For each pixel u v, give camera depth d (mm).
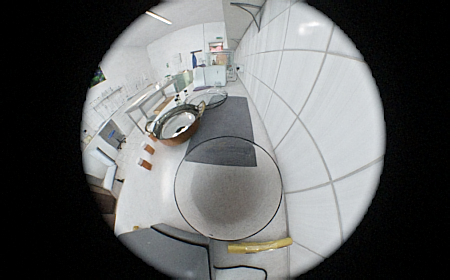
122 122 1010
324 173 73
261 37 195
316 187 82
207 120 344
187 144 268
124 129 1107
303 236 51
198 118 257
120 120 928
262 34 177
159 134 248
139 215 75
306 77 95
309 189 96
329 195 50
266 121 319
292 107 160
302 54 77
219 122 338
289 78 146
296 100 142
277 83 204
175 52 1766
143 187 141
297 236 63
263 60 253
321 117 84
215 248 78
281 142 218
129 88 1168
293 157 162
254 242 90
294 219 100
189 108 326
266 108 310
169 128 301
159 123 255
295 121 157
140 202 105
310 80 88
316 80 76
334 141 61
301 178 125
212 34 1502
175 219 113
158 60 1742
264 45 202
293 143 165
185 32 1179
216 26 1231
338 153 53
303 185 114
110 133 654
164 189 160
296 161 150
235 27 297
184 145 264
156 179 172
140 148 232
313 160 102
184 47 1713
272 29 110
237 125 330
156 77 2359
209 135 292
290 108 170
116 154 798
